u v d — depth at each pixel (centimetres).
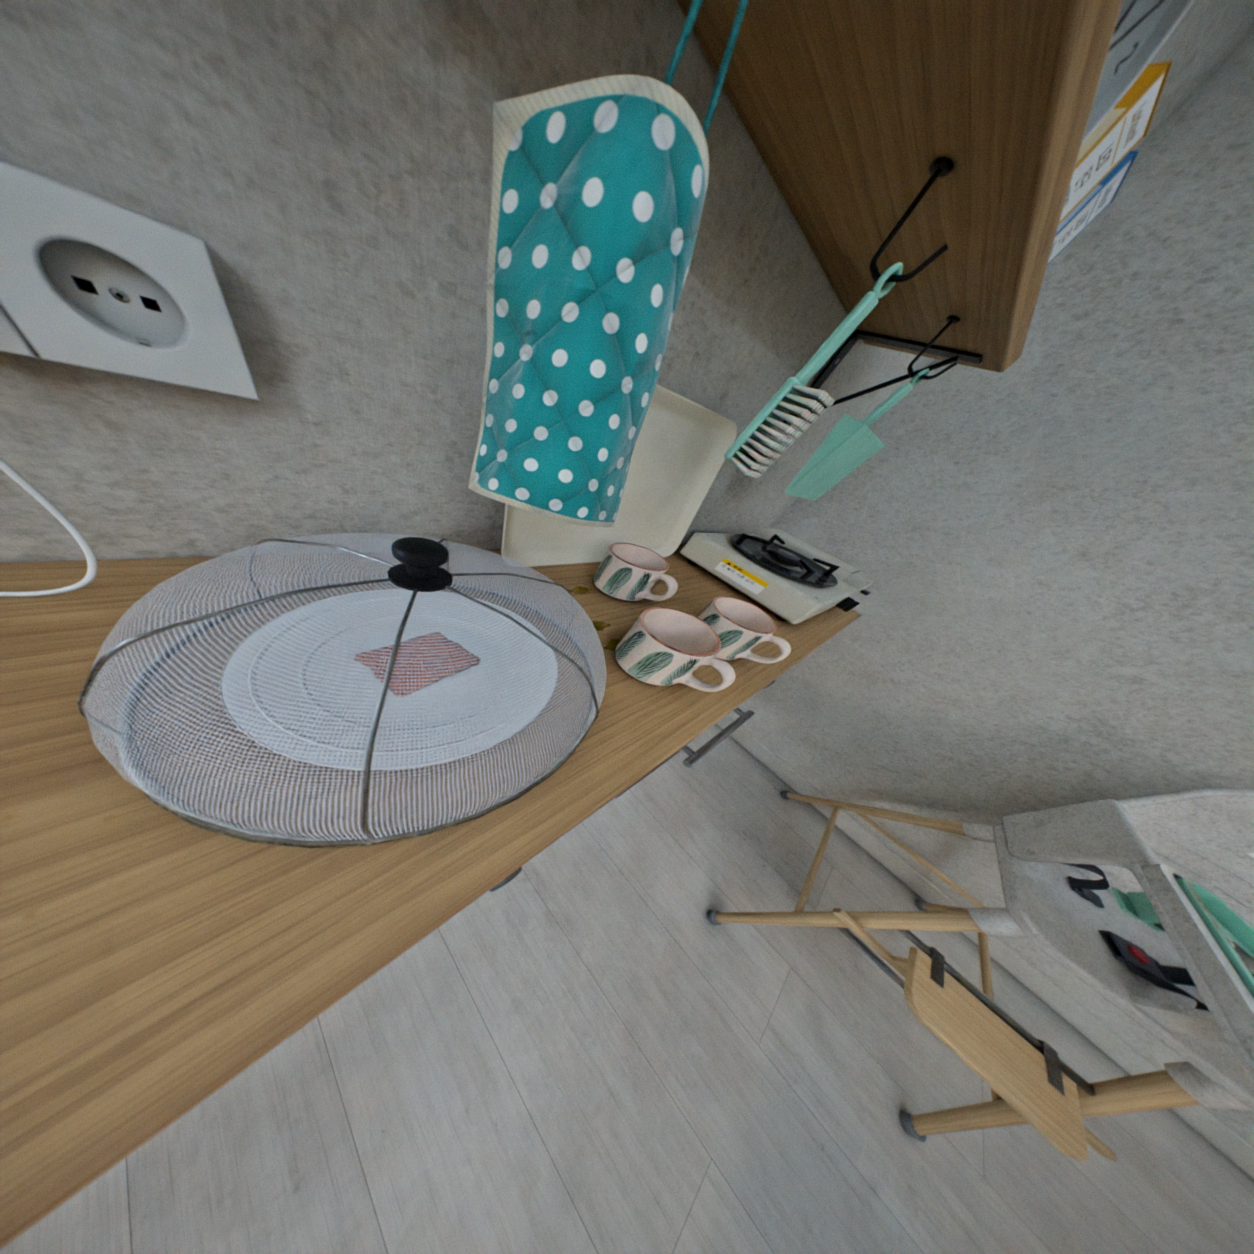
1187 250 46.7
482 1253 43.3
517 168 13.1
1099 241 50.6
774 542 73.6
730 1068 62.9
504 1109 52.0
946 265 28.5
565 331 15.0
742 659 42.7
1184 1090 44.7
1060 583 64.4
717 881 88.4
